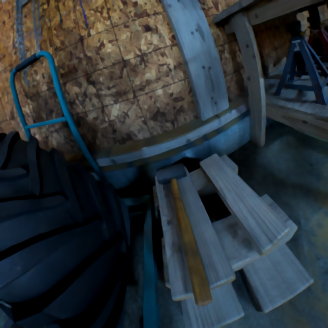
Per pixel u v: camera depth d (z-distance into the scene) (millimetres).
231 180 221
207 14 602
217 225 138
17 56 532
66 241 63
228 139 502
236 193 178
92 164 325
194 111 607
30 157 137
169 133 577
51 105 557
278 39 650
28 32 535
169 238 131
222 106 555
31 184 98
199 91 543
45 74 552
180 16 531
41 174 128
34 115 549
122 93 582
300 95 291
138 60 584
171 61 593
